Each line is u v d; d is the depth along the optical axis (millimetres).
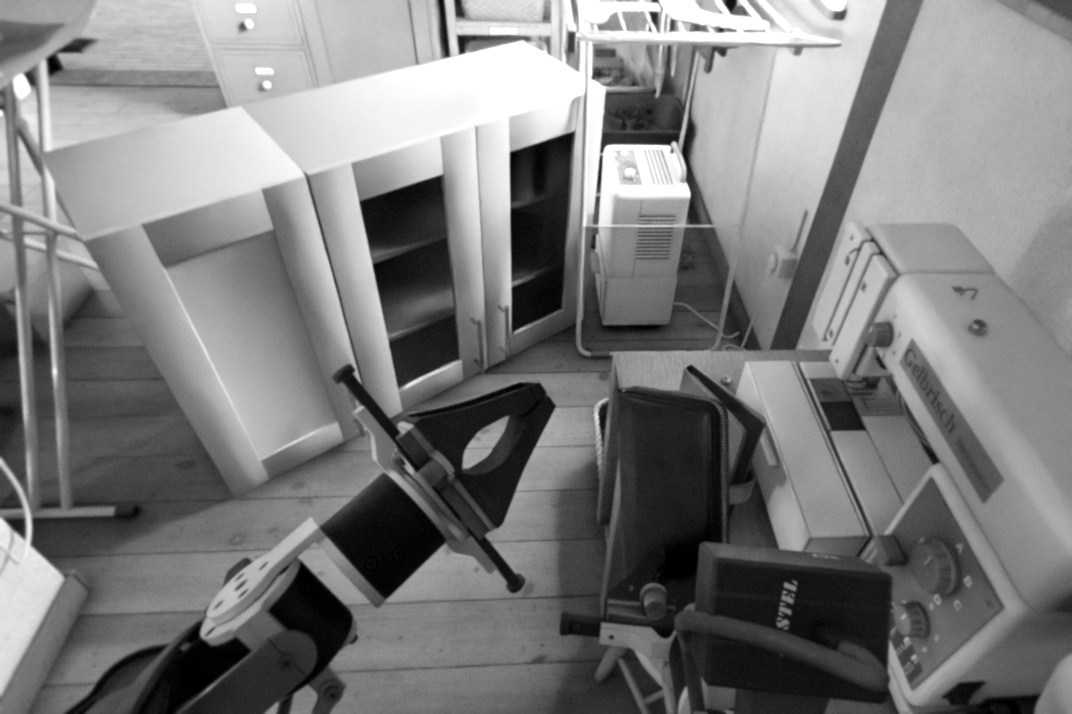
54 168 1184
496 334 1879
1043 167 860
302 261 1323
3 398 1803
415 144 1330
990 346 510
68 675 1290
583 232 1743
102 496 1588
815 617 231
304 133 1331
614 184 1775
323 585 351
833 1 1417
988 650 470
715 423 403
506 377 1927
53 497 1581
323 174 1239
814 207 1559
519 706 1276
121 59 3612
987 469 463
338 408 1643
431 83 1533
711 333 2103
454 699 1282
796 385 756
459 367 1860
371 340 1577
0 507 1557
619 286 1956
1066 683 381
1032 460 432
